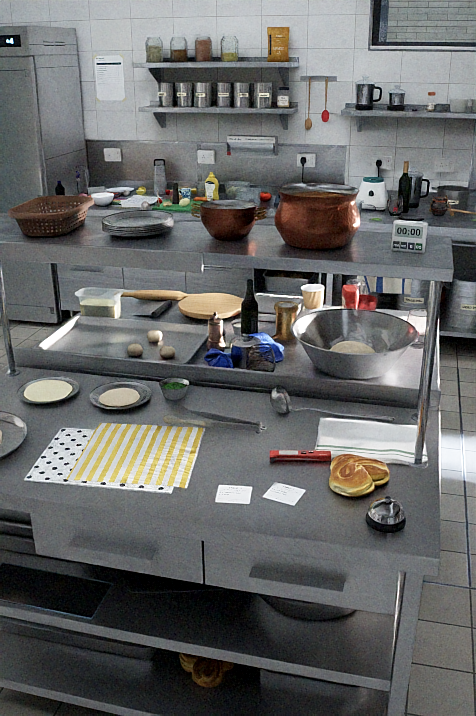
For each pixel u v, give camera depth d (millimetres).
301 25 4452
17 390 2073
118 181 5149
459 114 4210
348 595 1494
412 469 1698
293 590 1481
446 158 4525
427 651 2261
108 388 2101
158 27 4672
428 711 2048
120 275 4692
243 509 1555
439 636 2320
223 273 4507
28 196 4599
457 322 4373
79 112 4929
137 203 4676
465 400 3902
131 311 2739
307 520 1516
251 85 4554
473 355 4477
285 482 1651
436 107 4440
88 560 1641
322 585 1471
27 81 4296
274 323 2610
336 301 4837
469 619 2388
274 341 2380
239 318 2660
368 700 1878
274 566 1512
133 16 4682
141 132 4982
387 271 1526
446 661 2221
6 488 1630
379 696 1889
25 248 1709
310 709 1854
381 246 1658
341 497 1594
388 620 1771
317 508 1556
